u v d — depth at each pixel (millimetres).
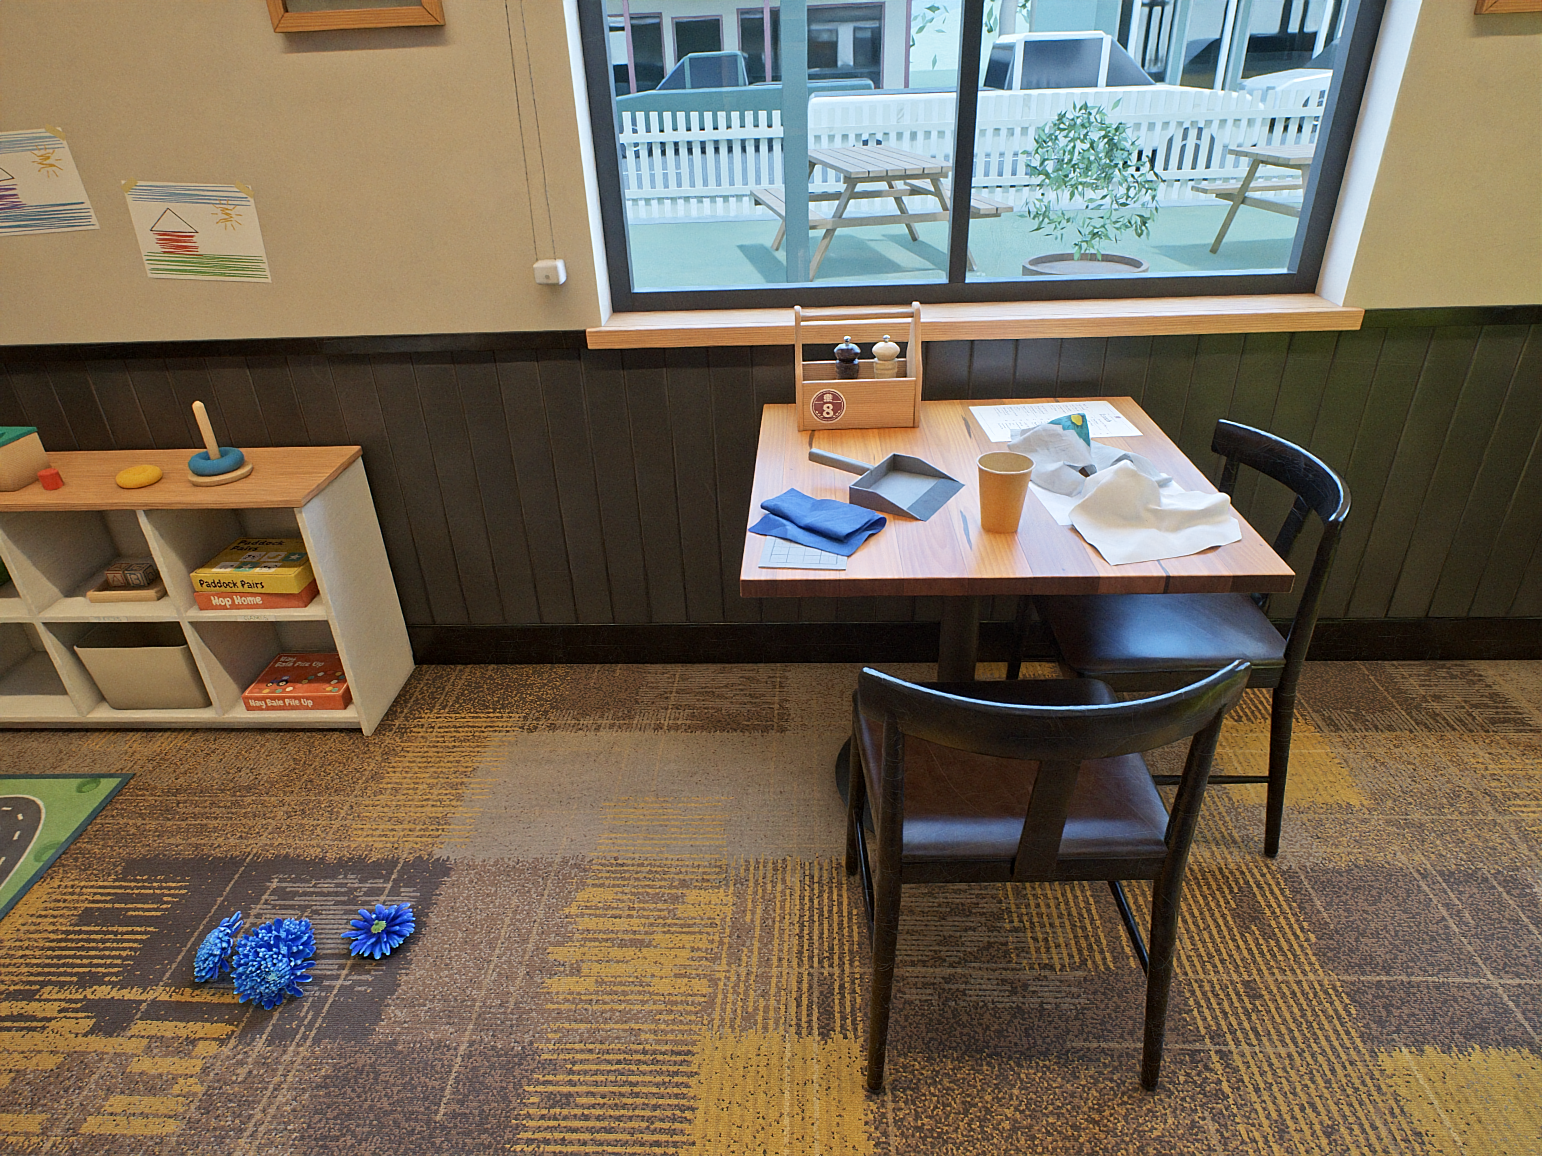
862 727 1516
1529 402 2067
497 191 1957
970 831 1298
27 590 2134
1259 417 2113
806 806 2013
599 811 2025
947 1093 1448
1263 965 1626
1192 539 1416
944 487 1636
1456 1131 1369
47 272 2087
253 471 2115
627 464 2246
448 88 1866
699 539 2335
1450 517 2208
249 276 2068
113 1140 1434
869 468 1638
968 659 1869
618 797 2061
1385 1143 1358
